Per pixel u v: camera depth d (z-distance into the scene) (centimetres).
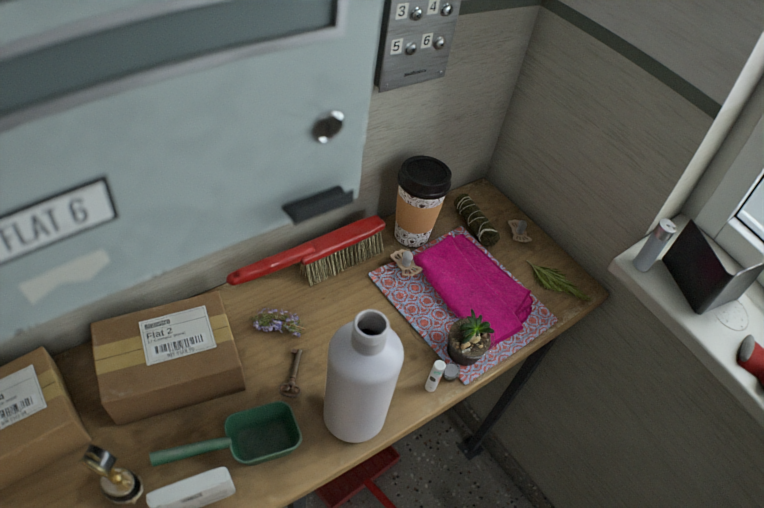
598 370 103.7
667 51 66.9
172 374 64.9
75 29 22.9
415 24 67.2
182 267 76.5
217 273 82.3
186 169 33.9
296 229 86.6
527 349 83.4
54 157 27.1
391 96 77.8
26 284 31.5
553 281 92.6
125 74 27.1
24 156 25.8
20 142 25.1
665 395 90.4
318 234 91.1
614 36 73.1
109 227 33.1
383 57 68.4
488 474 148.3
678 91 68.1
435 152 94.5
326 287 86.6
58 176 28.1
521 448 139.1
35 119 24.8
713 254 68.3
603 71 77.5
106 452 52.9
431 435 154.7
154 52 27.0
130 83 27.1
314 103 36.6
